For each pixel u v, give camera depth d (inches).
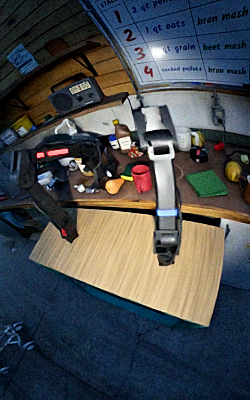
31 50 14.56
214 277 13.37
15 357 61.27
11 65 19.33
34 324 64.80
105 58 13.93
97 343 47.93
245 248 17.11
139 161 27.88
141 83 16.72
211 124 15.88
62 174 41.08
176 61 7.53
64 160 40.62
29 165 16.26
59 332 57.16
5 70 20.99
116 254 22.34
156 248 16.87
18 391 51.74
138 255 20.40
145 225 21.71
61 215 23.54
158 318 37.08
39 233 85.17
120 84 19.36
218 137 17.03
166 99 17.57
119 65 14.62
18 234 86.46
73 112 26.58
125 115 26.64
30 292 74.55
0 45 12.33
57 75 21.47
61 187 37.92
